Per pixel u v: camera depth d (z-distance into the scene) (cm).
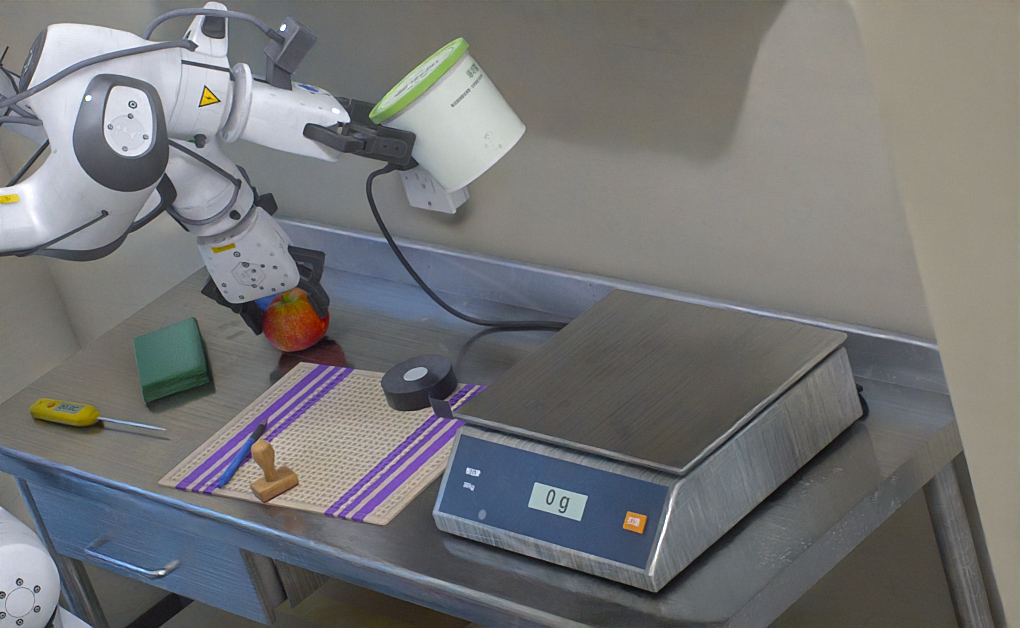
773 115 304.5
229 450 337.9
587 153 329.3
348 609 371.1
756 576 285.4
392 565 306.2
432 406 330.7
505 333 345.1
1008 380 102.2
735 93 306.8
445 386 333.9
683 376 301.4
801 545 288.0
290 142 268.4
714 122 311.5
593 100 323.6
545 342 316.4
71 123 258.3
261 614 333.5
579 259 340.8
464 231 353.9
